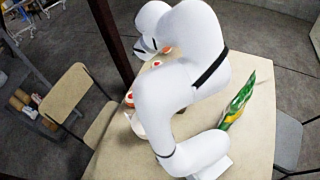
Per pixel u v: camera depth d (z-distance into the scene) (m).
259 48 1.933
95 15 0.968
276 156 0.758
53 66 2.210
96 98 1.734
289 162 0.725
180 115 0.700
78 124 1.558
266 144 0.568
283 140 0.805
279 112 0.911
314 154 1.054
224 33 2.176
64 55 2.333
